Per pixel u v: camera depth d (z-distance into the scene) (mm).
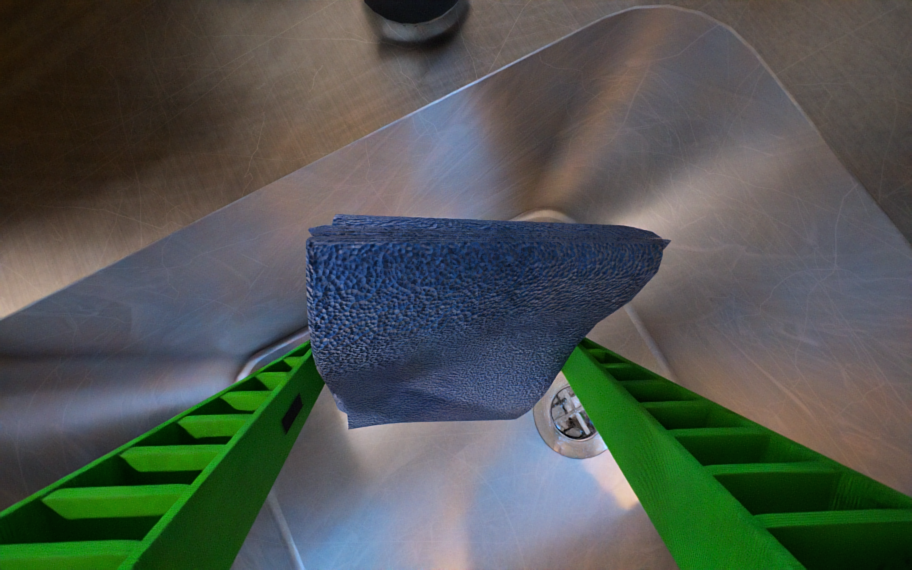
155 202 159
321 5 174
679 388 85
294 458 377
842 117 155
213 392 360
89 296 168
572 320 91
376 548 360
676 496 64
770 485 60
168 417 304
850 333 185
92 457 238
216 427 75
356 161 175
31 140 167
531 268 72
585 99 229
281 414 86
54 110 169
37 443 212
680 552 64
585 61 194
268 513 359
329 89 166
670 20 174
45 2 180
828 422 225
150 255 163
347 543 361
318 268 62
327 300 64
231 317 272
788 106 161
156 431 71
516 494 364
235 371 386
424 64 166
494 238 71
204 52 172
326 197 190
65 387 222
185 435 75
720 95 187
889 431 191
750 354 258
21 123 169
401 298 67
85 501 56
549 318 86
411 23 165
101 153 164
